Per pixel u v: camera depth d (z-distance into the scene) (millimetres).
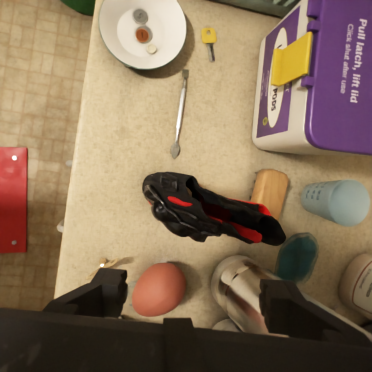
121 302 127
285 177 357
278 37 334
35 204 1195
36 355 74
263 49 370
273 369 68
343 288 408
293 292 113
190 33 367
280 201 356
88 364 70
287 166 398
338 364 70
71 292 115
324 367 69
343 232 419
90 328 83
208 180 374
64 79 1211
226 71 378
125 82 350
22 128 1180
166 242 364
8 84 1166
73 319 88
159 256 362
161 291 304
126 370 69
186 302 371
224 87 377
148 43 348
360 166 423
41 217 1200
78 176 341
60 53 1206
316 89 261
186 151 368
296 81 290
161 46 351
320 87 262
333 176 414
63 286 339
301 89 280
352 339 87
